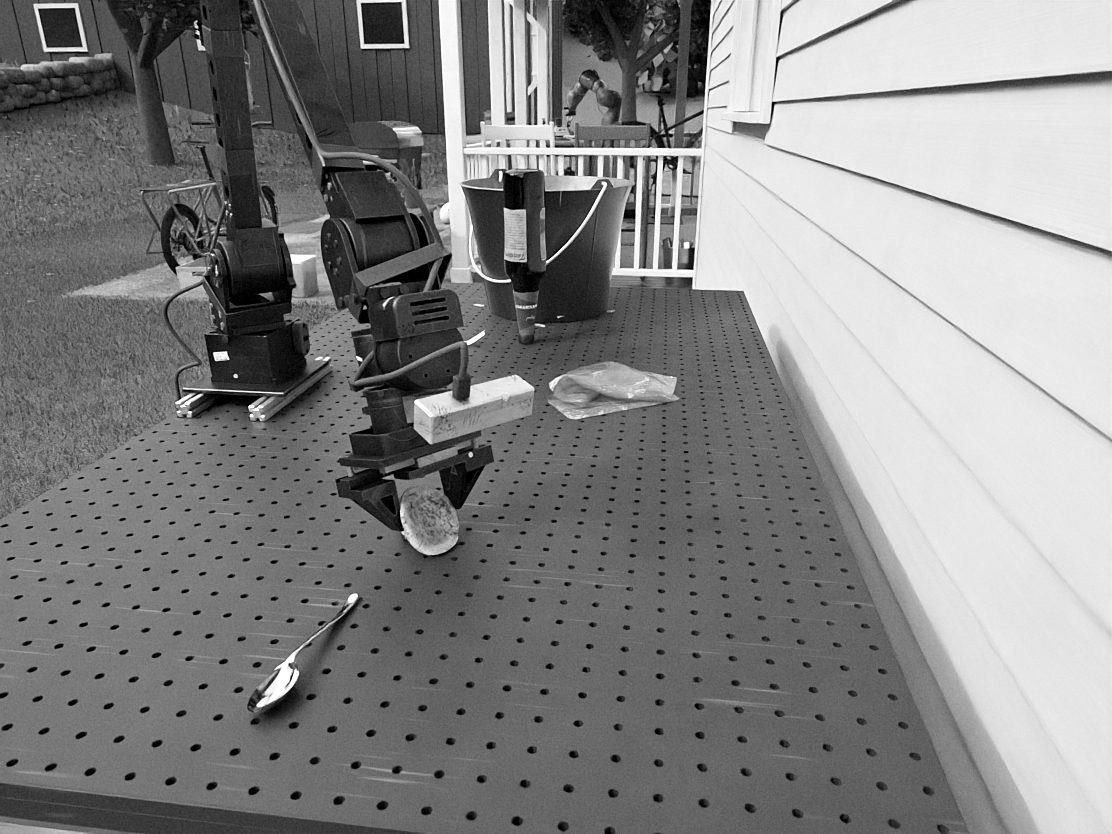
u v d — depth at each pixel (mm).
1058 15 545
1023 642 552
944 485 718
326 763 453
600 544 681
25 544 682
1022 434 573
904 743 467
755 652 545
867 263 1025
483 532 701
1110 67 473
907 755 458
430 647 550
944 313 723
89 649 551
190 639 559
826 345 1219
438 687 512
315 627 572
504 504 752
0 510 2323
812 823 414
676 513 734
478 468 685
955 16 745
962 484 682
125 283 5390
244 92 864
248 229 921
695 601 602
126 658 540
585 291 1387
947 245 738
